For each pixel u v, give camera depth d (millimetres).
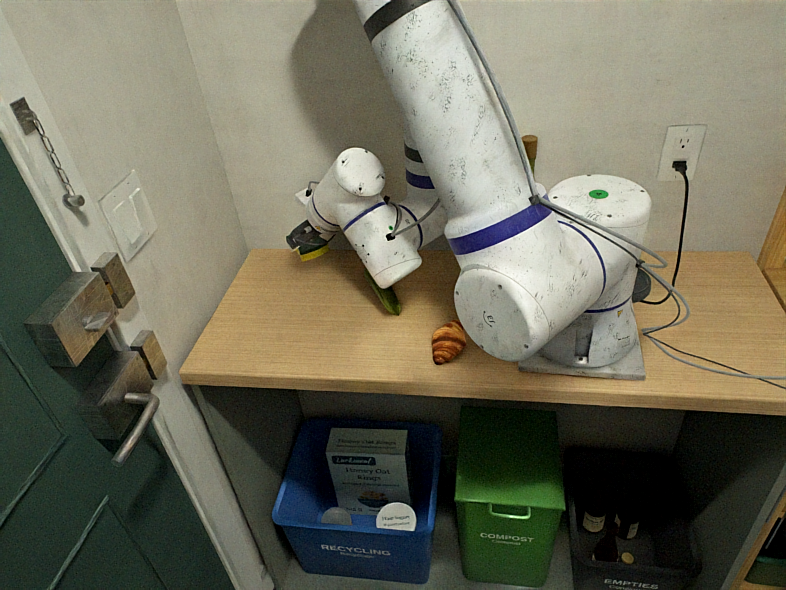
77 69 892
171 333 1156
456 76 773
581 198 930
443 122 788
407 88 793
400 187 1327
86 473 932
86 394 913
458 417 1785
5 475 781
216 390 1267
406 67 780
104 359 964
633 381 1022
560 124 1188
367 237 1098
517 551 1541
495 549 1551
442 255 1377
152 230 1074
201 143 1257
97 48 935
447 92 776
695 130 1154
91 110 922
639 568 1436
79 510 920
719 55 1074
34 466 828
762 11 1026
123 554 1033
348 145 1282
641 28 1064
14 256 785
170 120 1139
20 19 790
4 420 776
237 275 1386
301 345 1171
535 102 1168
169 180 1138
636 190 933
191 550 1265
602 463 1719
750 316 1125
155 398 940
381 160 1293
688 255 1291
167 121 1128
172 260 1153
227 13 1151
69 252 877
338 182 1064
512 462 1492
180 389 1194
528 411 1616
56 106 851
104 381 932
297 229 1248
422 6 753
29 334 812
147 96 1065
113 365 960
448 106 780
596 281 877
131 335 1001
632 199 913
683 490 1617
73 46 884
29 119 773
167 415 1118
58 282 861
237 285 1354
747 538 1233
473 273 842
